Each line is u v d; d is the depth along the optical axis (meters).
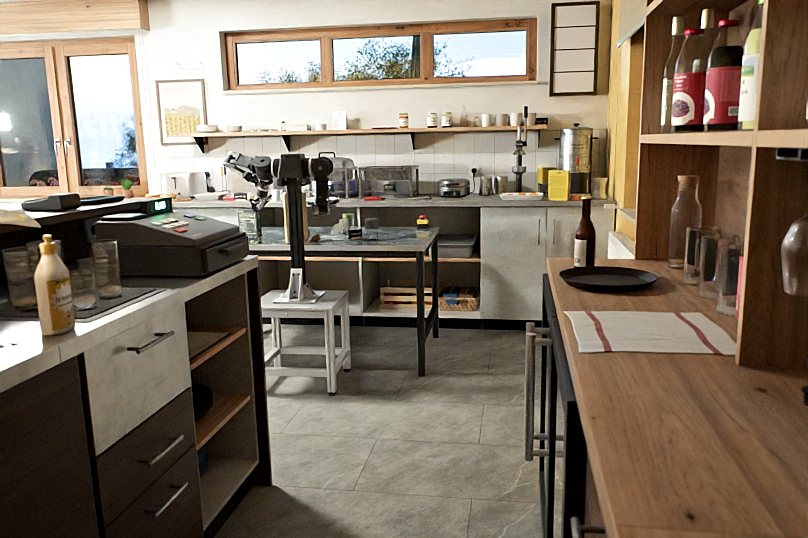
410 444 2.891
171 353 1.844
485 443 2.886
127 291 1.818
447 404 3.320
